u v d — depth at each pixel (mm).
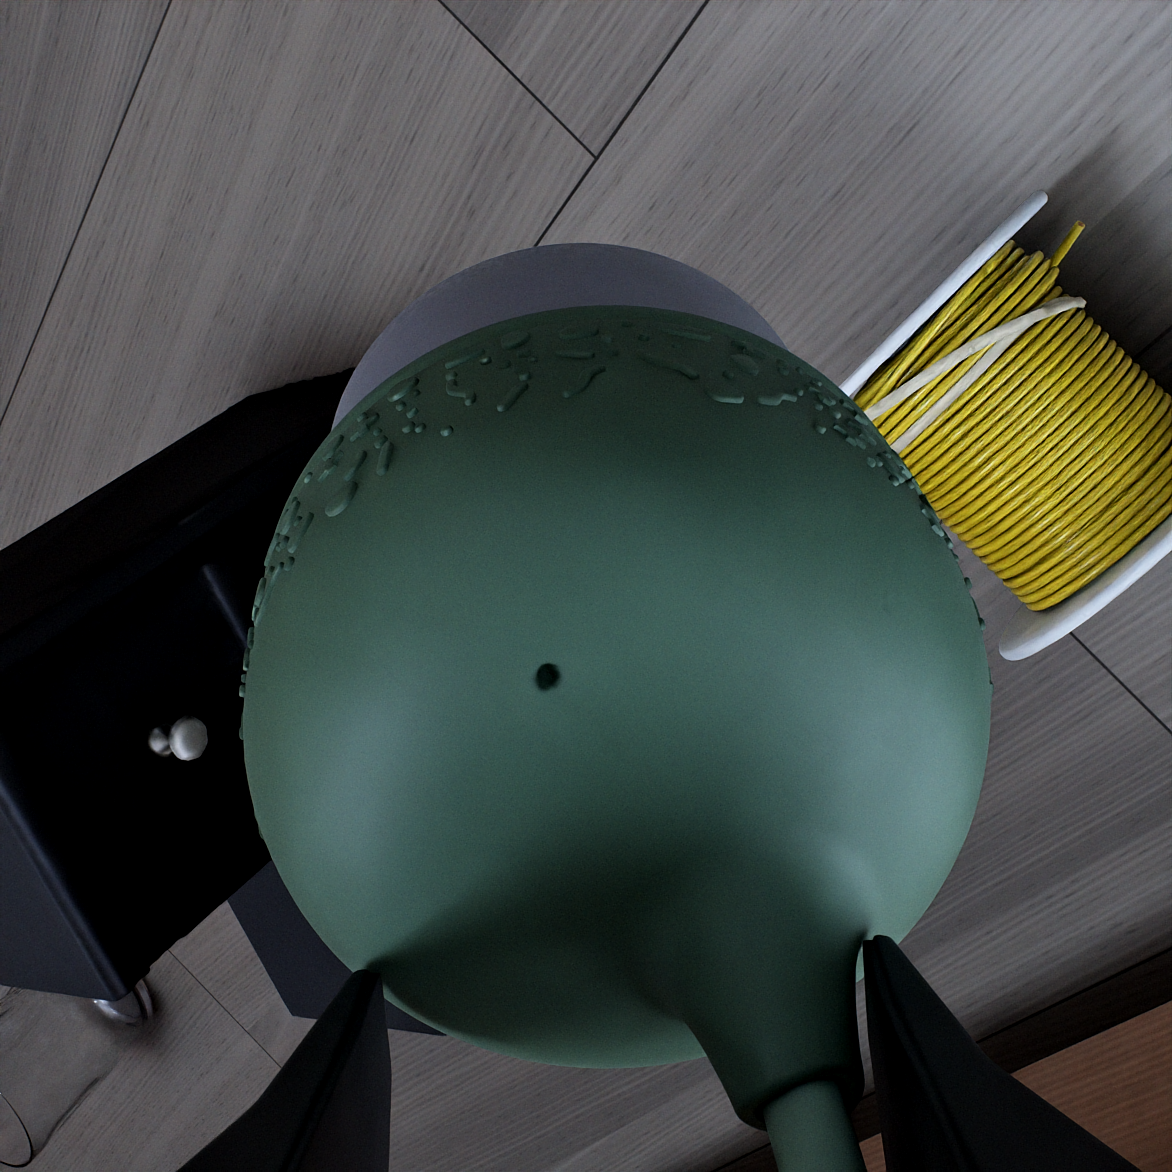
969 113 470
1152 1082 452
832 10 477
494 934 177
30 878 518
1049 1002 619
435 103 567
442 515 168
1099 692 541
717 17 497
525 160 559
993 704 566
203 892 554
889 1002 167
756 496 167
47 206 700
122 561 521
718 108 511
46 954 538
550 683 166
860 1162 162
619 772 168
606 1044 188
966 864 607
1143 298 470
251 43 597
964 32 460
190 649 559
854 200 502
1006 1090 148
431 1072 875
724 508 166
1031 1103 146
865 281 513
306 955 650
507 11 534
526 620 164
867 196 499
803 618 167
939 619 176
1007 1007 631
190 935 941
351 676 169
